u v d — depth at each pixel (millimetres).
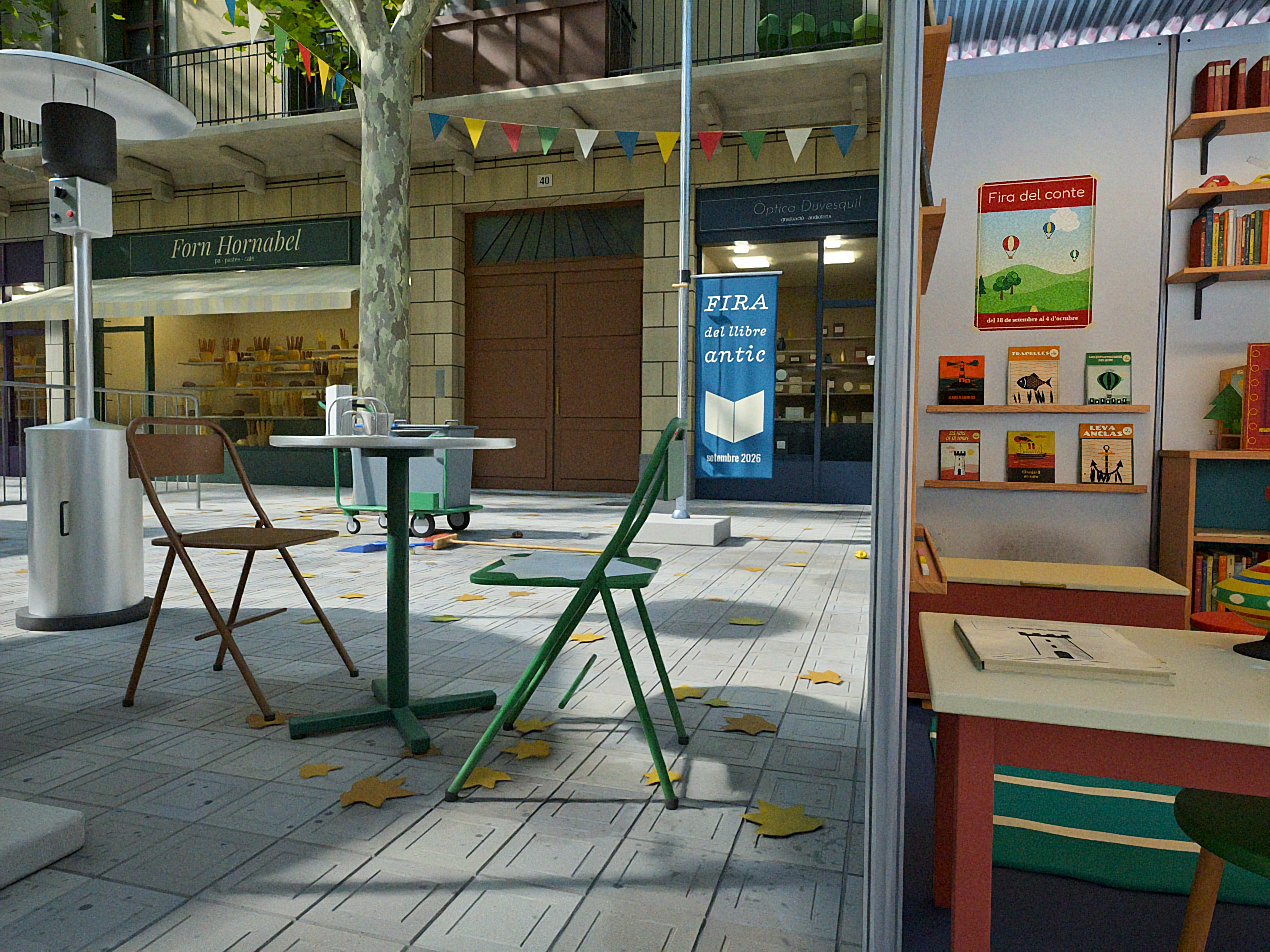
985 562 2475
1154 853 1480
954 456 3615
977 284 3584
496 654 2794
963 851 954
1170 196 3366
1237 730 844
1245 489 3292
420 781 1763
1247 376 3034
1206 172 3297
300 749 1936
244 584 2545
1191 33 3320
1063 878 1403
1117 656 1030
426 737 1902
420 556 5046
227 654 2763
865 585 4214
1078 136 3452
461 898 1320
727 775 1812
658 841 1512
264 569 4503
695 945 1211
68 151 3099
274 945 1196
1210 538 3055
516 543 5708
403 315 8012
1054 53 3466
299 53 11018
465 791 1715
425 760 1880
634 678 1643
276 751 1923
